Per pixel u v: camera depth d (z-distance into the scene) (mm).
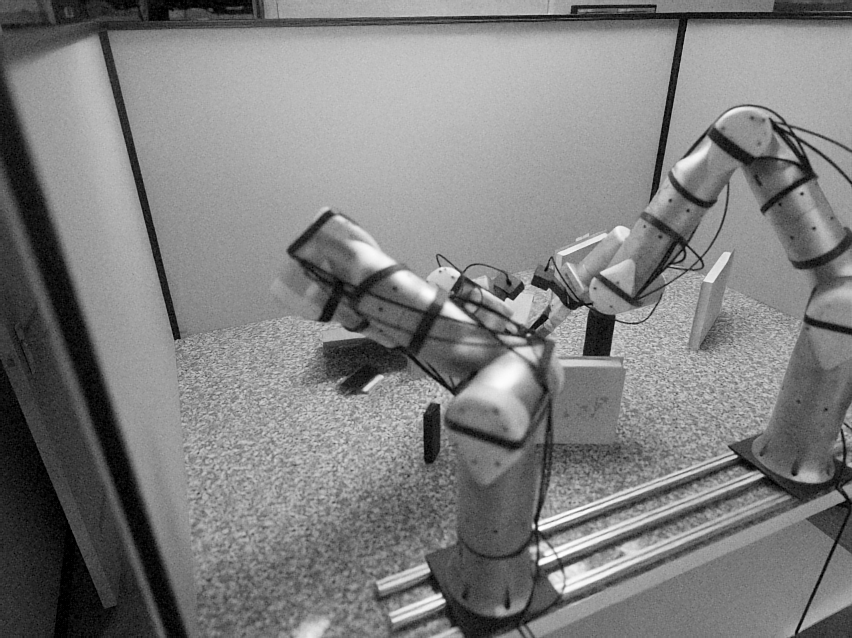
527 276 2263
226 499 1240
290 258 987
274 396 1572
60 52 806
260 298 1923
